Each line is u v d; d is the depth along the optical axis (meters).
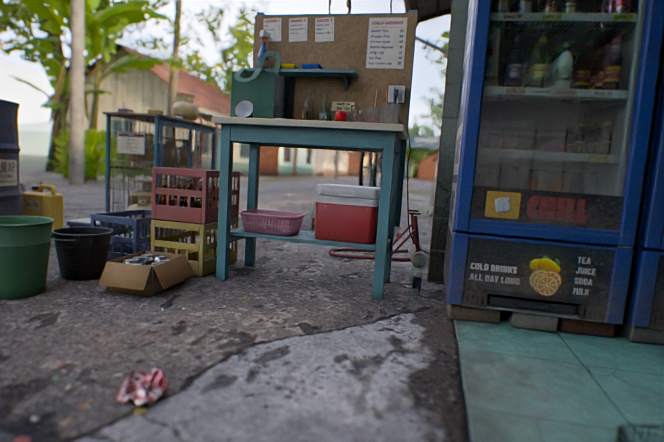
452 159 2.336
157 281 1.869
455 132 2.318
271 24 2.396
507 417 1.071
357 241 2.089
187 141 4.348
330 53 2.342
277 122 1.999
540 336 1.661
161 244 2.221
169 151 4.012
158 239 2.287
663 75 1.561
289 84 2.015
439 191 2.368
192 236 2.611
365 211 2.062
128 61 9.922
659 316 1.607
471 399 1.151
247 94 2.157
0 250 1.620
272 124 2.005
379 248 1.985
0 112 2.546
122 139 3.636
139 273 1.809
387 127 1.892
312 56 2.365
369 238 2.078
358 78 2.323
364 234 2.077
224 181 2.120
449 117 2.320
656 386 1.286
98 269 2.035
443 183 2.359
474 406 1.115
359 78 2.322
